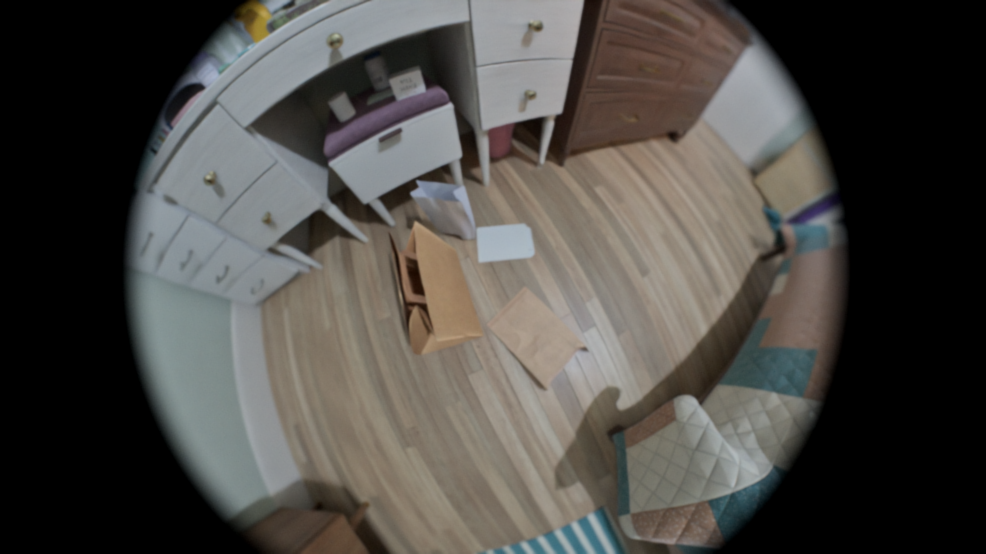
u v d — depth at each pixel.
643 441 0.330
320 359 0.654
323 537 0.196
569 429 0.542
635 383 0.568
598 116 0.618
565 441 0.528
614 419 0.535
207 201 0.226
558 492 0.457
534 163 0.888
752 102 0.568
